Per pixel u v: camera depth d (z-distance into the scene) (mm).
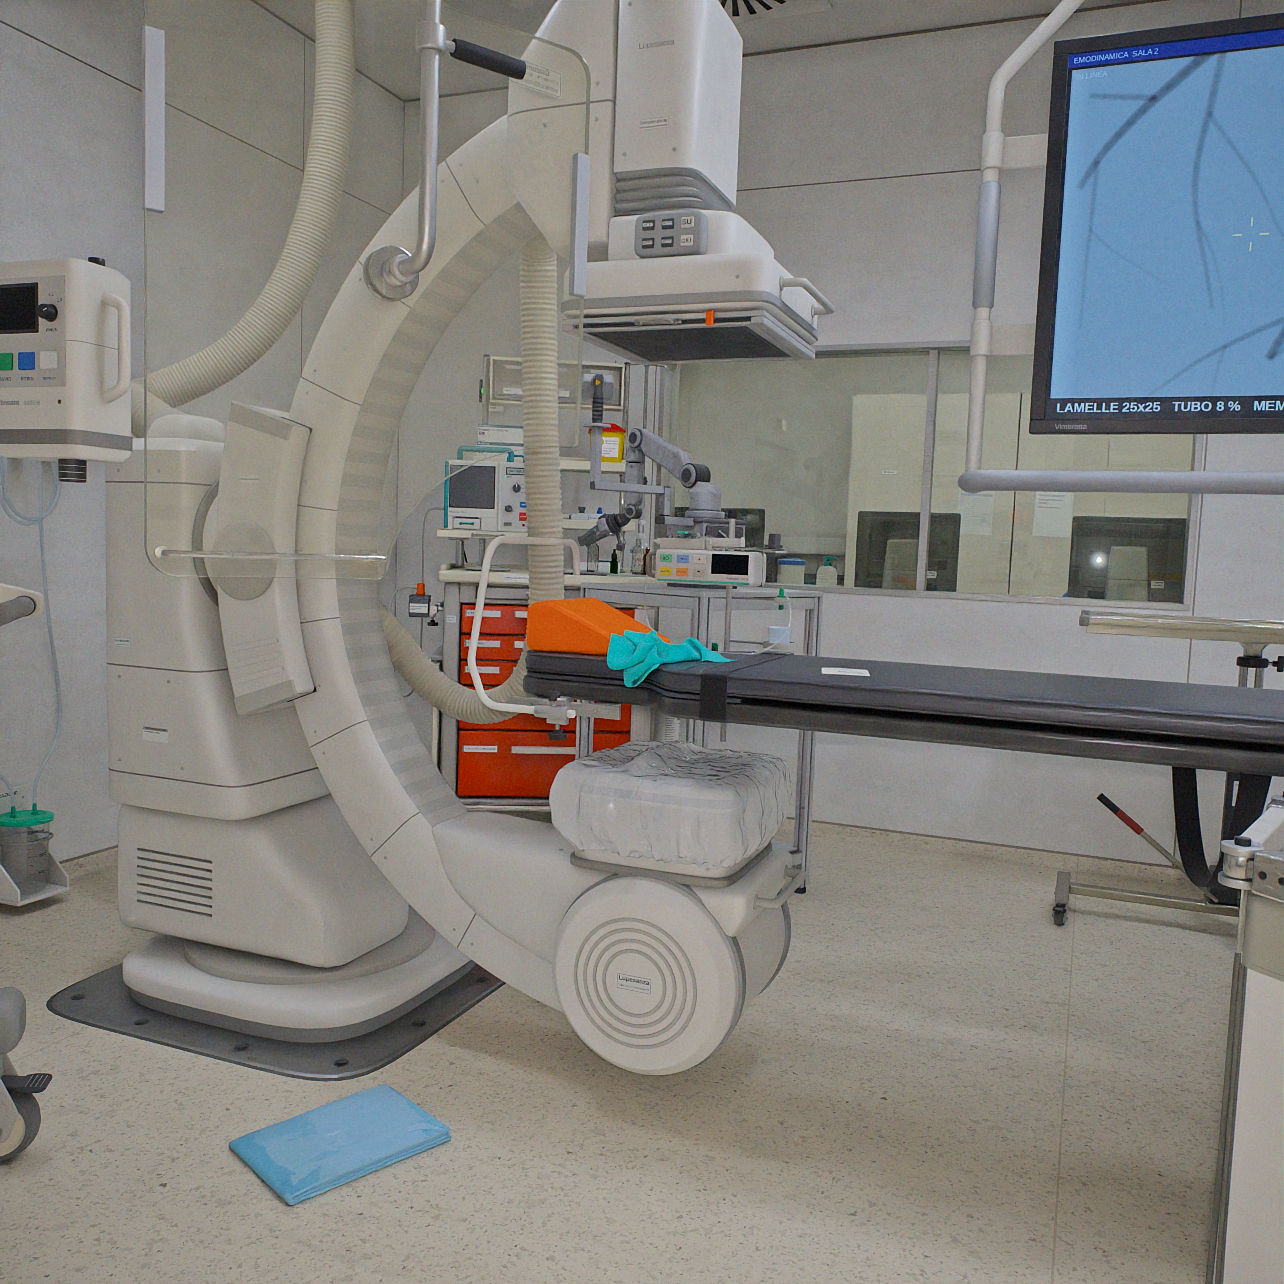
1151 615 3526
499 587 3780
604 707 2128
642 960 2068
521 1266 1682
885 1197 1899
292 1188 1828
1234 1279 1197
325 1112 2068
